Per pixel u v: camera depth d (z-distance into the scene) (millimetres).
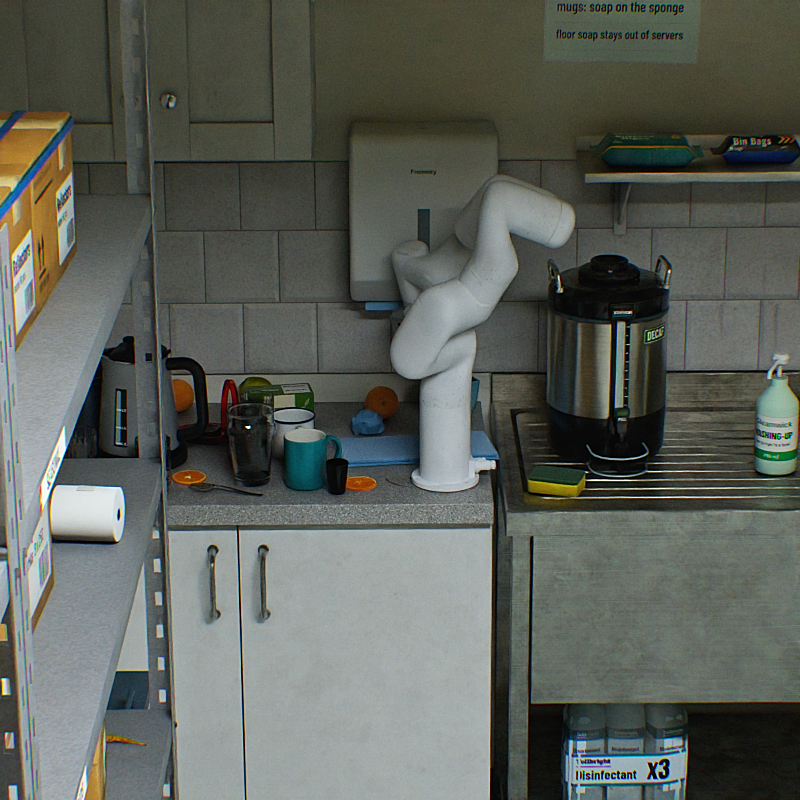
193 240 4618
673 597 4205
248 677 4327
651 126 4552
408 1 4473
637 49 4500
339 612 4285
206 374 4717
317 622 4291
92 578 2774
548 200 4049
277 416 4439
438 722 4357
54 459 2131
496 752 4925
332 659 4316
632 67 4514
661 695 4268
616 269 4330
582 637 4231
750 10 4478
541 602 4208
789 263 4633
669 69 4515
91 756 2387
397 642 4304
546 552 4177
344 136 4558
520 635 4247
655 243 4620
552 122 4549
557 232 4046
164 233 4614
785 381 4286
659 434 4414
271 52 4251
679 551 4176
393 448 4433
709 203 4594
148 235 3071
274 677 4327
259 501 4201
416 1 4473
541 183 4581
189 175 4576
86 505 2850
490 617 4288
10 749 1969
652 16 4480
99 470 3125
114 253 2767
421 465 4270
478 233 4033
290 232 4613
